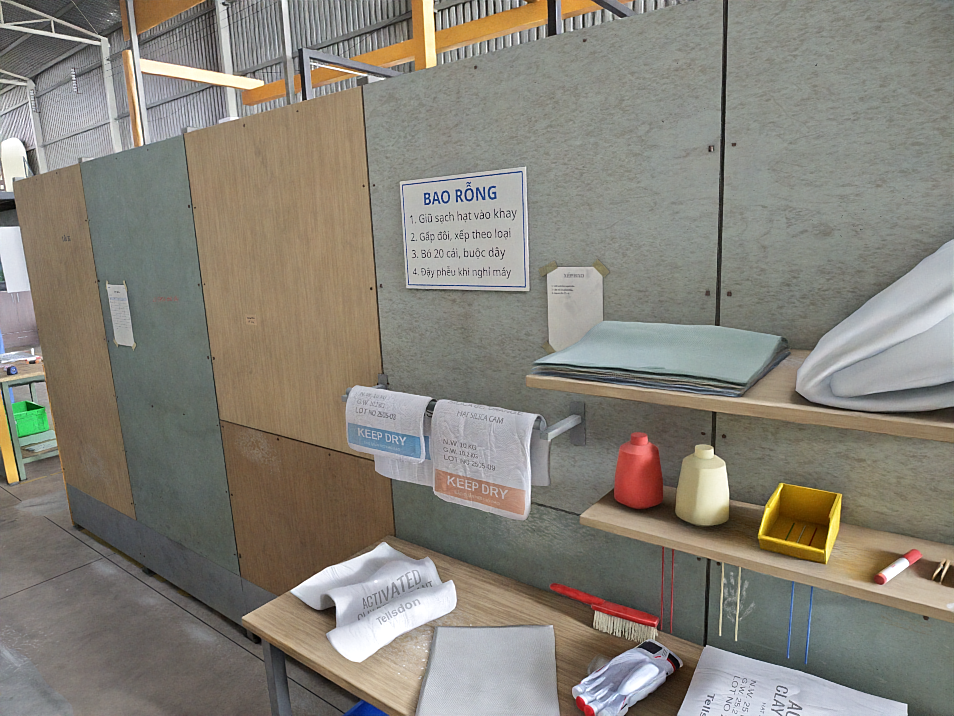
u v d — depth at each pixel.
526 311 1.560
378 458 1.823
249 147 2.122
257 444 2.437
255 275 2.236
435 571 1.746
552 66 1.396
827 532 1.157
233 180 2.213
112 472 3.408
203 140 2.283
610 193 1.369
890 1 1.009
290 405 2.252
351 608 1.558
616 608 1.490
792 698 1.151
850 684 1.248
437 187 1.653
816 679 1.204
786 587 1.292
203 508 2.820
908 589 0.972
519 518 1.438
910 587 0.977
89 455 3.576
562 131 1.411
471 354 1.694
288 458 2.323
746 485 1.305
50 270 3.427
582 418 1.514
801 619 1.285
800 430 1.220
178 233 2.510
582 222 1.423
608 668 1.327
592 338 1.210
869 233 1.090
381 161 1.764
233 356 2.425
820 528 1.173
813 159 1.121
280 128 2.005
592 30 1.325
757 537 1.162
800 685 1.183
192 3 2.229
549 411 1.574
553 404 1.563
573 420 1.485
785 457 1.247
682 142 1.256
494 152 1.531
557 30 1.392
